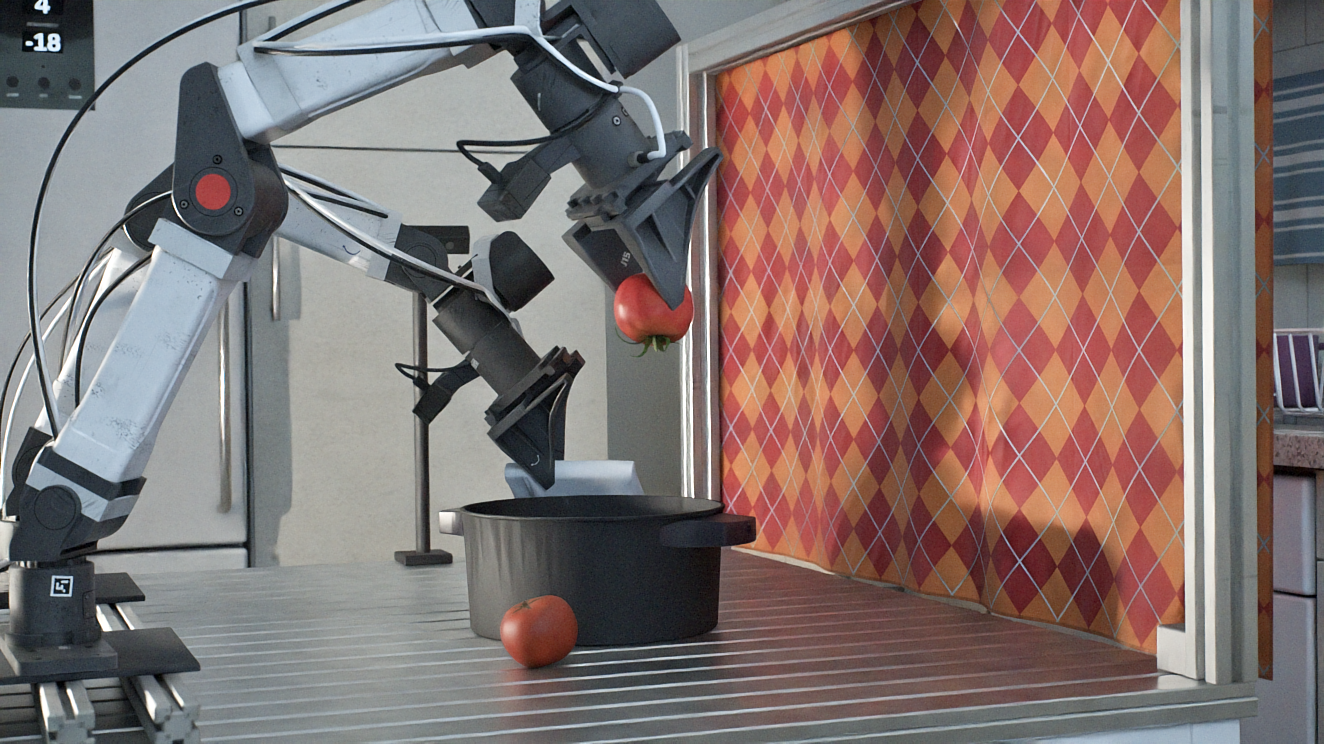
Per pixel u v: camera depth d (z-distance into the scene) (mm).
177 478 2942
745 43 2267
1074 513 1724
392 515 3134
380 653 1641
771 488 2367
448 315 1866
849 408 2133
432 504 3159
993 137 1827
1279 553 1829
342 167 3098
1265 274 1463
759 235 2384
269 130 1404
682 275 1414
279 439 3066
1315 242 2517
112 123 2901
